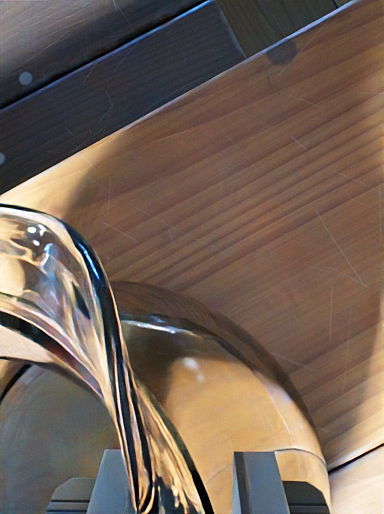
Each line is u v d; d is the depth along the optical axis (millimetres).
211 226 406
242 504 142
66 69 742
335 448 389
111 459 161
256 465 159
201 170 409
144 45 735
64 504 153
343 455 388
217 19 730
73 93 738
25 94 747
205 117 412
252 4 1195
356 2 409
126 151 415
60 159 733
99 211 413
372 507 384
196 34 730
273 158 406
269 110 409
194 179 409
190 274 405
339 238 398
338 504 386
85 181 416
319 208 401
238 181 407
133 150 414
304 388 393
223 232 405
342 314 395
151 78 731
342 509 386
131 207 412
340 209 400
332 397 391
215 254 404
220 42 727
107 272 410
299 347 395
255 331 398
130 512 139
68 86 739
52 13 748
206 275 404
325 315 395
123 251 410
